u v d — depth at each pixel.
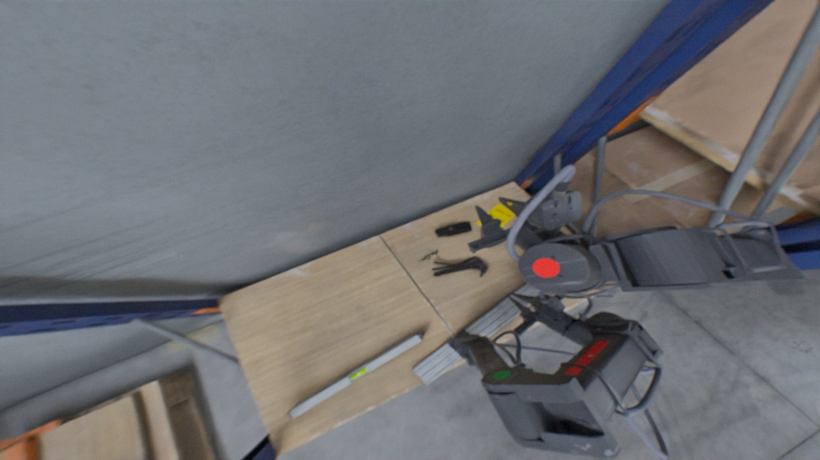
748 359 1.066
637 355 0.343
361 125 0.362
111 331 0.719
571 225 1.137
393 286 0.748
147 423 0.902
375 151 0.435
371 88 0.309
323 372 0.656
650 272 0.212
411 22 0.254
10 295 0.391
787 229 0.508
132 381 1.081
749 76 0.485
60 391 1.071
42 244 0.324
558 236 0.274
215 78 0.229
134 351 1.047
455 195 0.867
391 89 0.323
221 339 1.146
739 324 1.125
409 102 0.358
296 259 0.802
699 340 1.101
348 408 0.621
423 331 0.693
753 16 0.421
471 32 0.294
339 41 0.243
